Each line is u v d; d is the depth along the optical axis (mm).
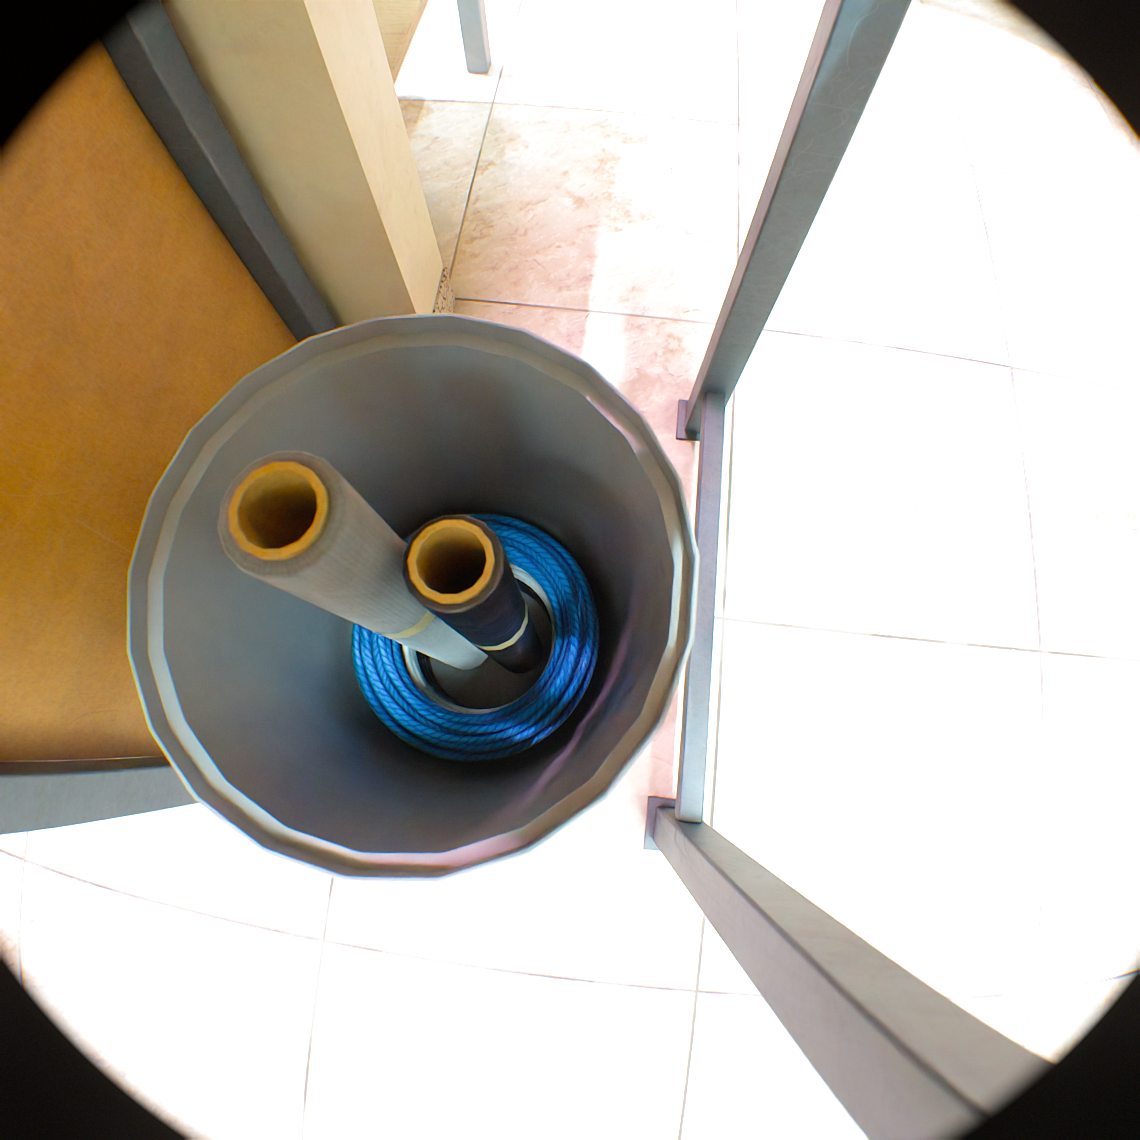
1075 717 723
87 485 417
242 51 410
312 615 556
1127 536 790
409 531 660
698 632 642
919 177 963
